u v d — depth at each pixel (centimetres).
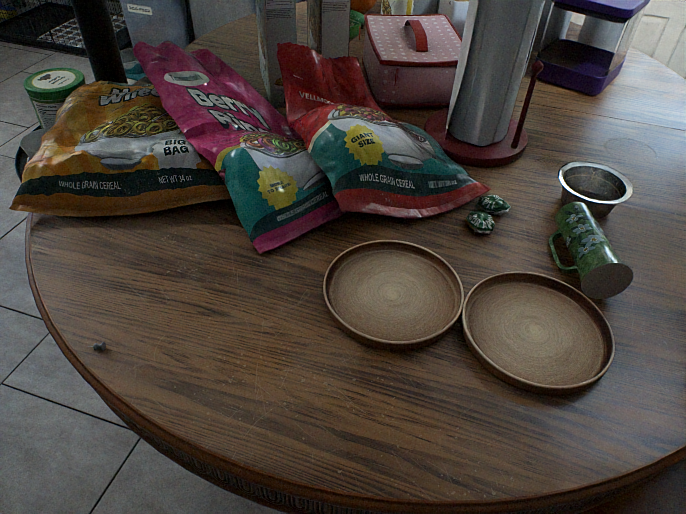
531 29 90.2
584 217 82.5
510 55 91.4
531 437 61.8
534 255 84.6
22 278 180.2
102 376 65.7
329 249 83.9
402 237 86.6
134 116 91.7
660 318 75.8
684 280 81.6
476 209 92.6
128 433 141.2
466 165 102.6
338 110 86.7
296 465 58.4
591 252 76.9
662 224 91.4
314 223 85.5
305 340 70.8
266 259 81.8
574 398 65.8
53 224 85.9
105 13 124.3
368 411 63.5
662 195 97.7
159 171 86.5
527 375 67.1
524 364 68.3
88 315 72.6
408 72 111.4
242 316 73.4
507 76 94.2
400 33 122.1
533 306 75.7
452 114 104.4
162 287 76.8
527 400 65.4
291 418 62.5
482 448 60.6
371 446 60.3
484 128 100.5
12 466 133.7
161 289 76.5
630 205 95.1
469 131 102.4
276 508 64.2
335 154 82.9
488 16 88.2
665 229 90.5
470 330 72.1
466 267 82.0
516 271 81.8
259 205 82.7
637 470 59.5
